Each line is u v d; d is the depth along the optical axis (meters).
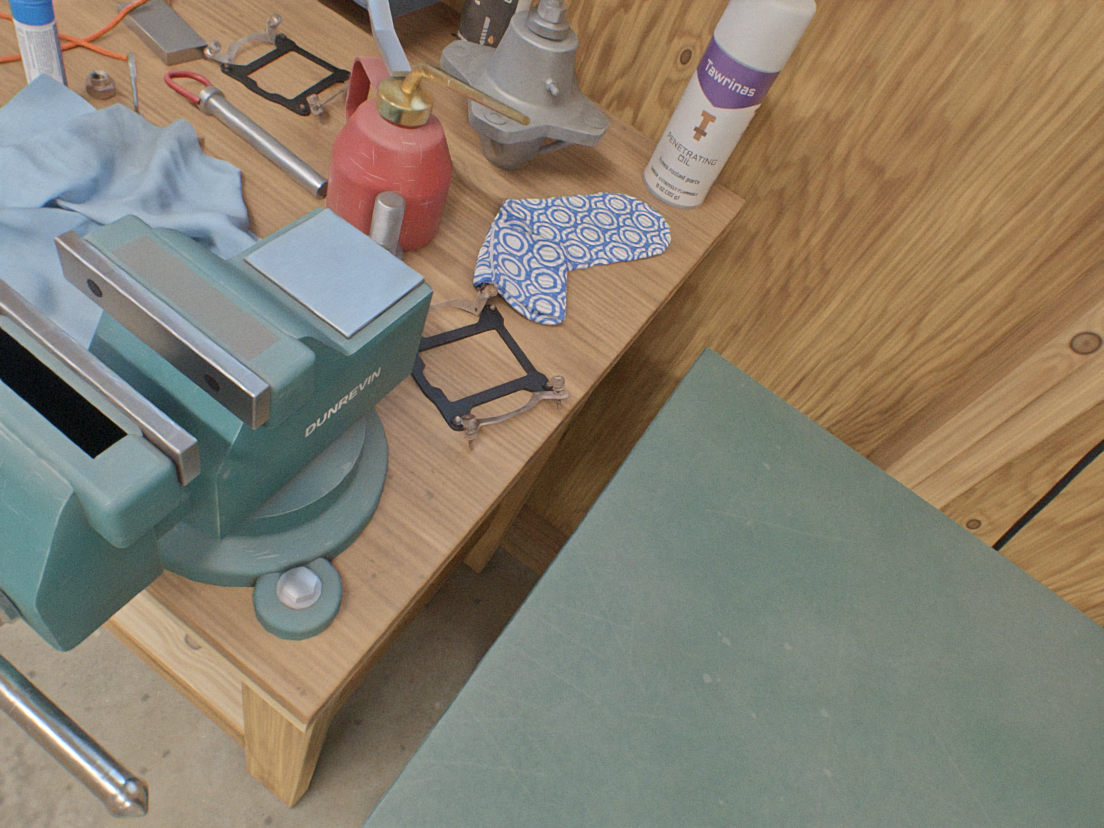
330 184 0.527
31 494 0.228
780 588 0.484
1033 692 0.499
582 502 1.353
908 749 0.444
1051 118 0.646
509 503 1.179
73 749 0.246
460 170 0.631
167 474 0.238
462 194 0.614
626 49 0.816
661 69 0.809
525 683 0.397
